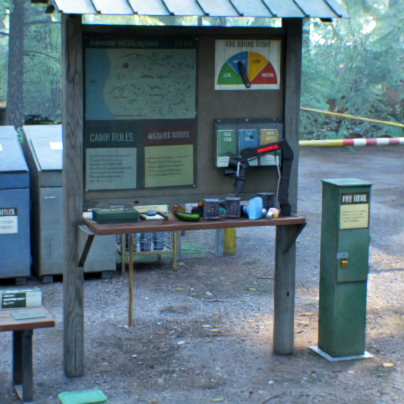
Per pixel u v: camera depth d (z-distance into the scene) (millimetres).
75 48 5742
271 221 5960
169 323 7165
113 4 5499
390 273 8740
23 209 8037
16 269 8092
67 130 5798
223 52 6084
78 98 5792
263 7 5795
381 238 10211
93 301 7715
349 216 6307
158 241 8727
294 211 6365
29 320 5538
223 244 9372
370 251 9595
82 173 5867
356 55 21386
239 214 5990
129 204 6013
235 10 5700
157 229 5728
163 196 6096
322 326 6542
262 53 6170
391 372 6216
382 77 21092
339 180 6422
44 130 8608
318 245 9824
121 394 5771
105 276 8410
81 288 5971
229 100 6145
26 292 5787
